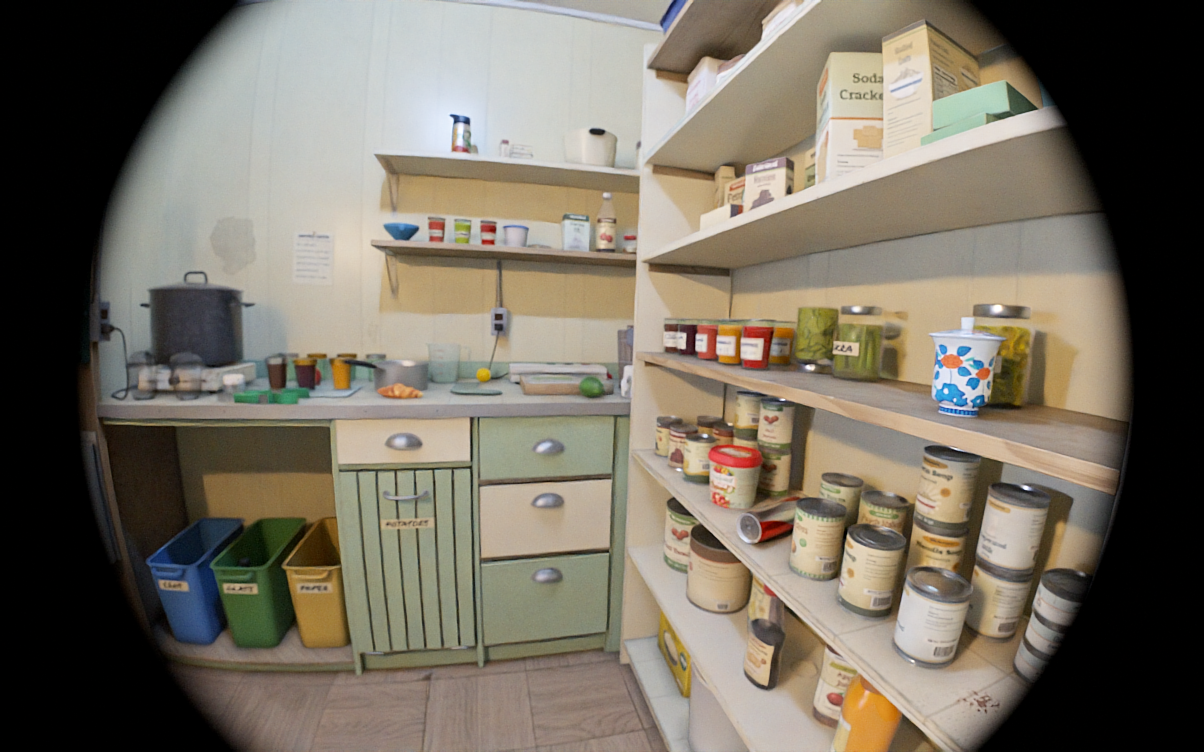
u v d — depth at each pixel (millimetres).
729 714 788
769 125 976
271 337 1642
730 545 809
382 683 1318
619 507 1473
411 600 1333
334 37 1543
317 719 1140
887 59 546
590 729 1206
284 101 1536
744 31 1034
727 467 937
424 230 1728
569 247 1721
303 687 1252
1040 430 388
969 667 462
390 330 1747
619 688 1370
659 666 1344
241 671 1262
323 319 1681
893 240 820
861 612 575
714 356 1079
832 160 653
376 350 1744
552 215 1837
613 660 1498
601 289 1925
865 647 518
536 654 1506
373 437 1247
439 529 1326
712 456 965
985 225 639
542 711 1265
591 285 1912
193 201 1502
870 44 632
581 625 1478
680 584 1219
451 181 1727
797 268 1106
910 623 488
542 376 1654
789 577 686
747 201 866
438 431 1288
